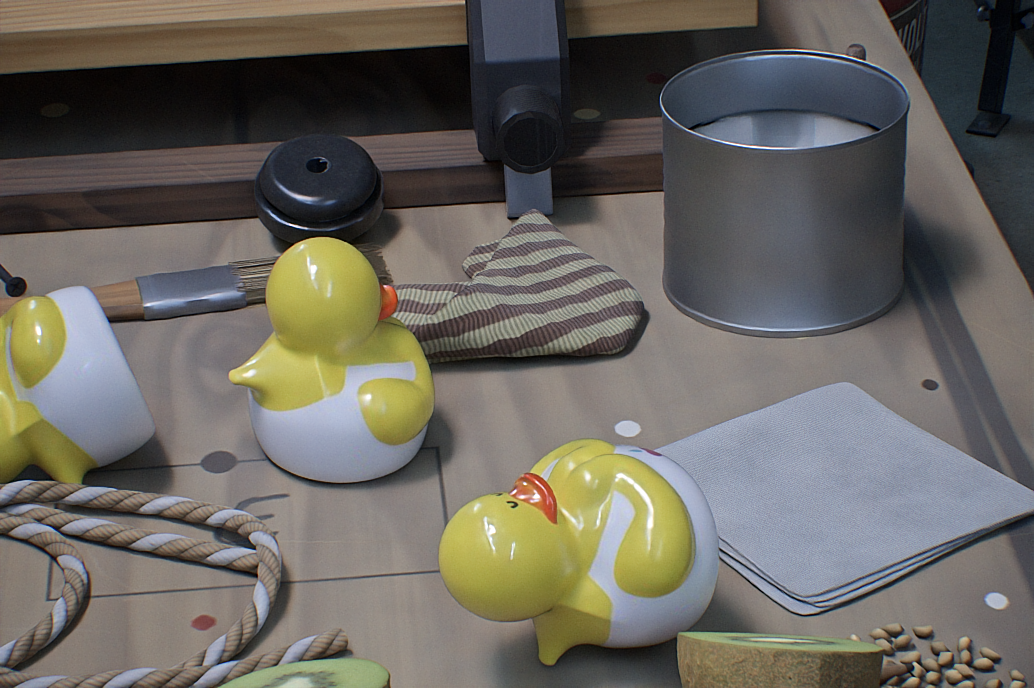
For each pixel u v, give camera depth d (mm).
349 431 1000
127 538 978
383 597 953
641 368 1080
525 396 1065
